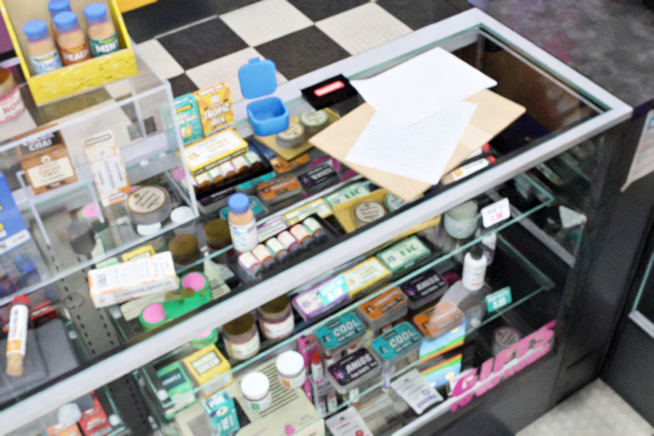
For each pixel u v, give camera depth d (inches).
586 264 61.25
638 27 57.65
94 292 40.40
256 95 50.87
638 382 74.49
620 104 51.25
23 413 36.63
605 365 77.73
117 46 38.54
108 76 38.73
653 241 64.72
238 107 52.77
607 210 57.63
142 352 38.84
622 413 76.84
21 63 39.56
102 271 41.42
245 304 40.76
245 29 130.09
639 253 65.93
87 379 37.84
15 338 38.76
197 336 40.13
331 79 53.52
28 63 40.13
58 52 40.50
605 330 73.06
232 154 48.56
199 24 131.87
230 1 133.58
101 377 37.96
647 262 66.38
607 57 55.07
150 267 41.48
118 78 39.05
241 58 124.01
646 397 74.36
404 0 134.54
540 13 59.55
